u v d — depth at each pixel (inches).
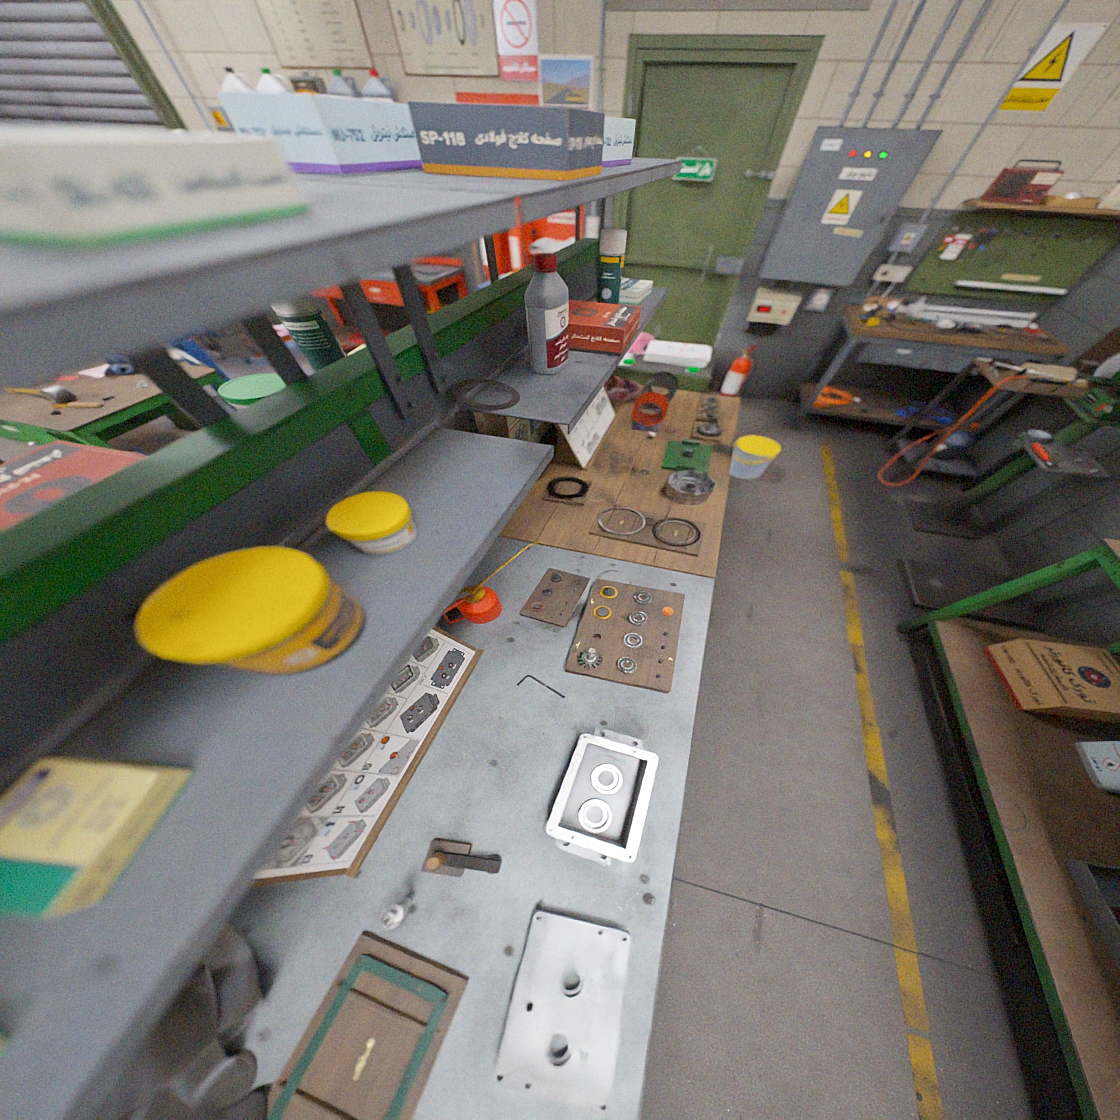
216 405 16.98
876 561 82.22
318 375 20.38
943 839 49.53
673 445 52.95
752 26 70.29
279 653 11.98
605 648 31.17
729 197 92.04
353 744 22.29
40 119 109.32
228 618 11.38
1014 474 75.45
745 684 62.86
